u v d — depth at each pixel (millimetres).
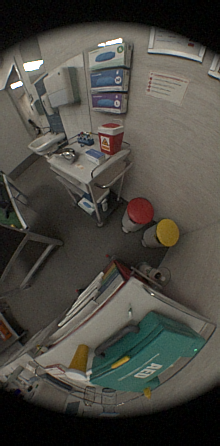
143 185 872
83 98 345
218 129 132
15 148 1213
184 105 156
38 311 809
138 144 539
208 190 406
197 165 362
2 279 422
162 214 1003
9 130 807
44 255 927
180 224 883
